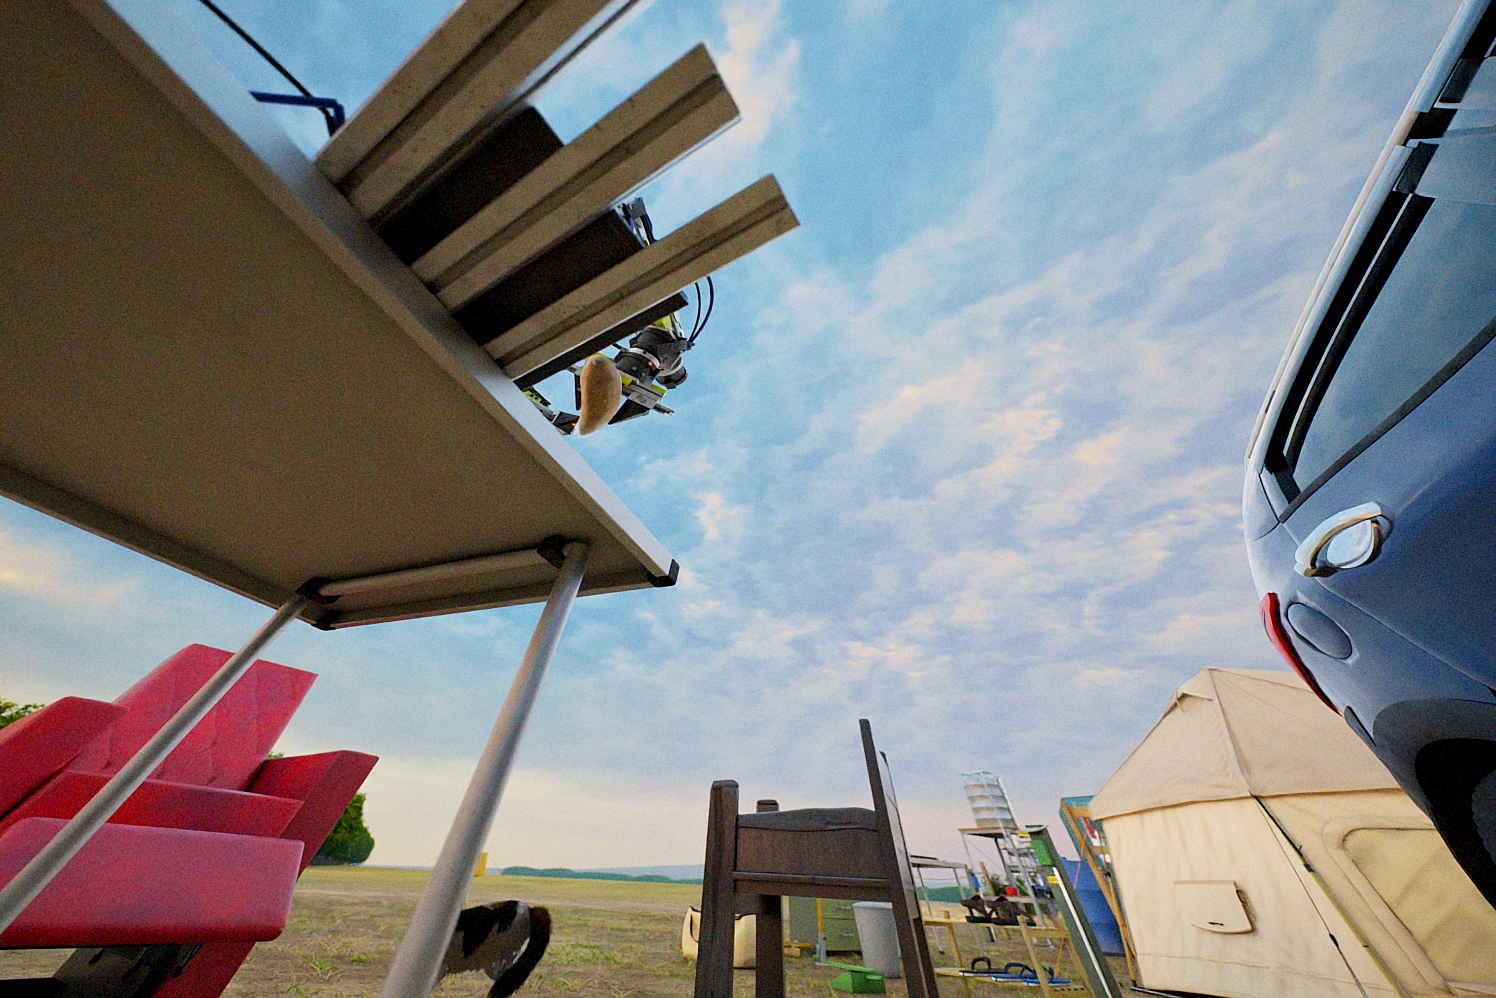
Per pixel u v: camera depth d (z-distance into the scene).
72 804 0.923
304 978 1.716
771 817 1.467
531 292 0.368
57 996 1.082
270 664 1.754
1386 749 0.880
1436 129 0.722
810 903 3.556
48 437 0.455
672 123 0.259
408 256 0.351
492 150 0.297
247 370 0.381
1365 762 2.427
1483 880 0.815
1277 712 3.013
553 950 2.786
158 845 0.864
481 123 0.264
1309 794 2.380
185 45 0.228
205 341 0.362
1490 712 0.674
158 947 1.028
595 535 0.538
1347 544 0.842
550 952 2.702
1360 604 0.832
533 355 0.372
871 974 2.173
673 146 0.262
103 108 0.252
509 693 0.390
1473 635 0.682
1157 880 2.832
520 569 0.606
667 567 0.559
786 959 3.040
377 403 0.402
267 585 0.670
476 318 0.388
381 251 0.302
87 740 0.993
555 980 1.957
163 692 1.444
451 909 0.281
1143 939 2.780
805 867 1.339
